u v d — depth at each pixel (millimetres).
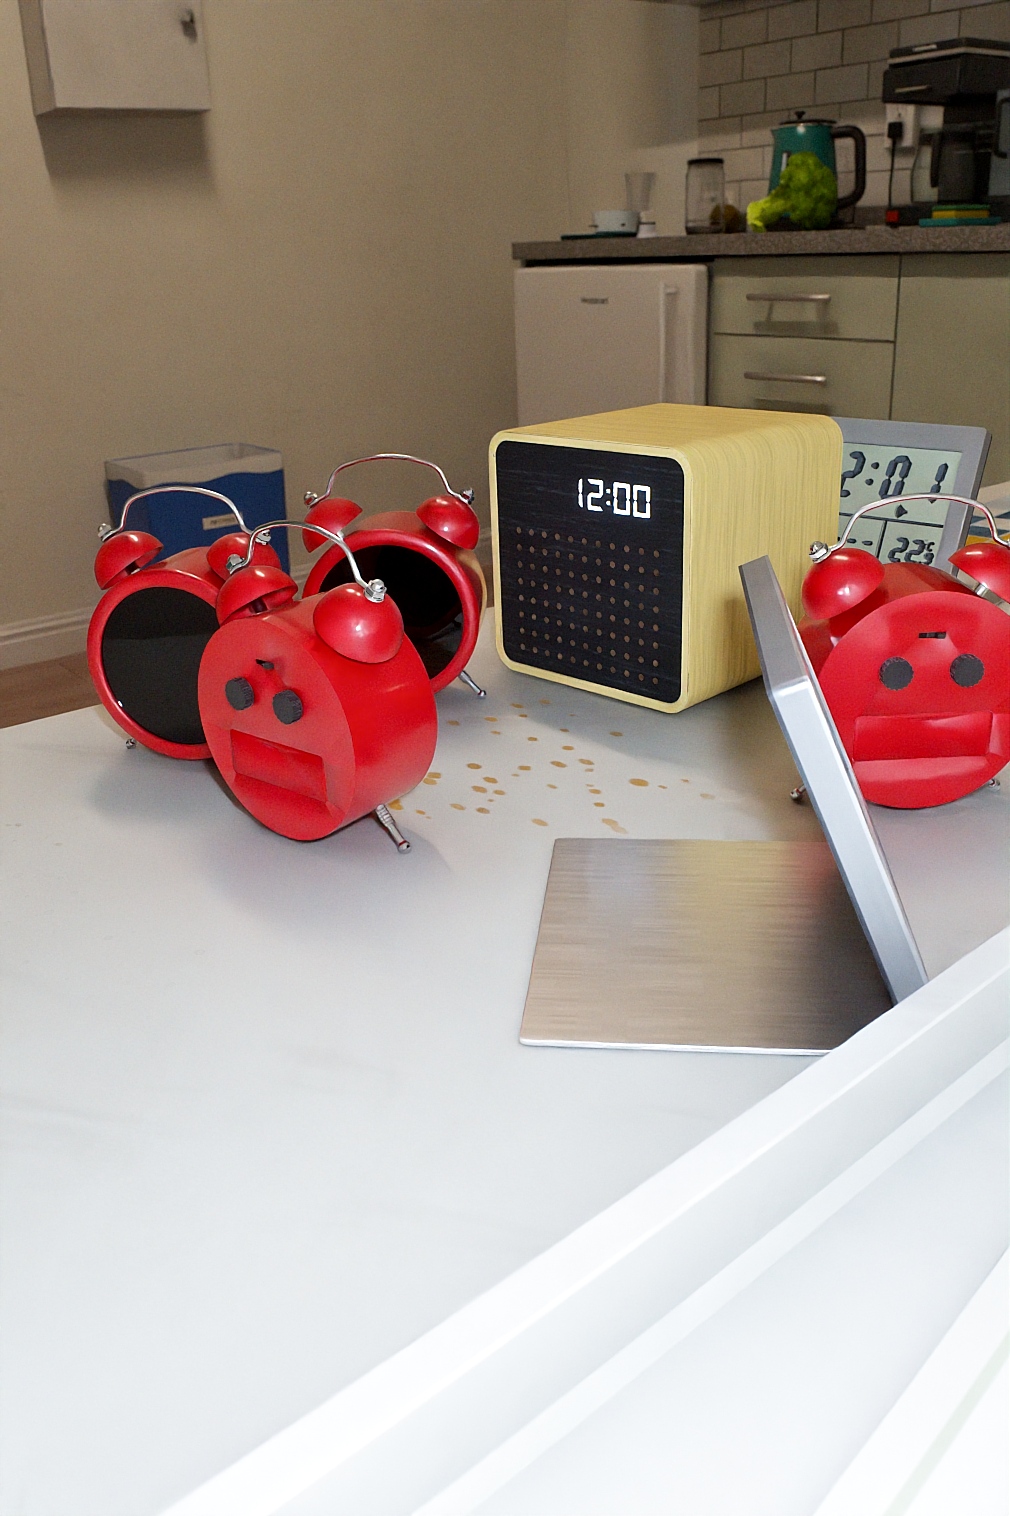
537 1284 173
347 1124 245
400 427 3488
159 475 2810
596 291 2698
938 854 342
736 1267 200
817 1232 210
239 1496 144
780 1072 256
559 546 460
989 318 2043
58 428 2925
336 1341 196
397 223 3303
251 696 347
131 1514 169
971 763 357
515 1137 240
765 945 299
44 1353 195
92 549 3058
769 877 330
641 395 2672
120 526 407
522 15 3347
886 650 343
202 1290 207
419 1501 162
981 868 334
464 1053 266
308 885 339
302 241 3158
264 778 358
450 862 349
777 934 303
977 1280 198
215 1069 264
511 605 488
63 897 338
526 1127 243
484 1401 165
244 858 356
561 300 2796
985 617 340
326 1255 213
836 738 329
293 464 3322
